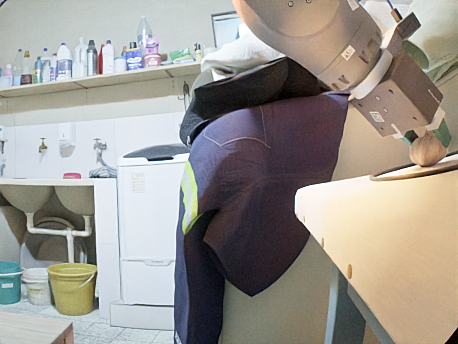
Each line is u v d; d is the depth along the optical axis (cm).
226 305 58.2
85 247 249.4
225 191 55.2
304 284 54.2
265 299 54.7
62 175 288.4
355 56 34.8
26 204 249.6
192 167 62.3
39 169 296.8
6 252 250.9
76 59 287.1
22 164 303.6
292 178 59.4
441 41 48.2
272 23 35.4
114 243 198.8
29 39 333.9
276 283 55.2
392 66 33.7
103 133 285.2
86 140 288.7
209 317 52.1
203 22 279.7
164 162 190.1
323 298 52.1
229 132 60.3
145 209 187.3
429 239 8.8
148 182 190.4
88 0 321.5
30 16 340.2
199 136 67.1
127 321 173.4
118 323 174.6
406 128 34.6
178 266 66.5
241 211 53.3
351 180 42.2
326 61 37.0
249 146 58.2
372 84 35.3
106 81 282.7
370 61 34.7
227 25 376.4
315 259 54.9
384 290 10.1
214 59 93.5
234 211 53.8
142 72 262.7
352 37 34.7
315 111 60.7
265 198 58.2
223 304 58.7
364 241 14.4
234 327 55.4
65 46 295.4
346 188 33.3
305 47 37.7
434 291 6.2
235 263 51.5
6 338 40.0
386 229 12.8
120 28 303.7
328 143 57.1
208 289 52.0
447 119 50.6
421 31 51.2
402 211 14.4
